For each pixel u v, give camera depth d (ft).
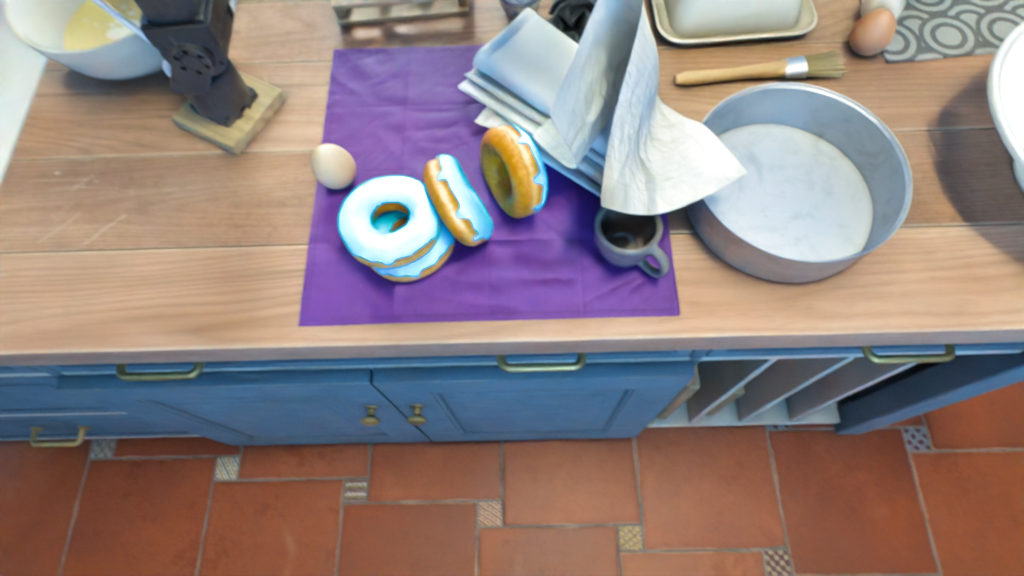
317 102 2.333
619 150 1.603
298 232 2.109
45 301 2.037
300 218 2.131
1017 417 4.696
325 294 2.007
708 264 2.008
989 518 4.420
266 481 4.700
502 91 2.106
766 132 2.196
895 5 2.236
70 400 3.362
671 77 2.322
